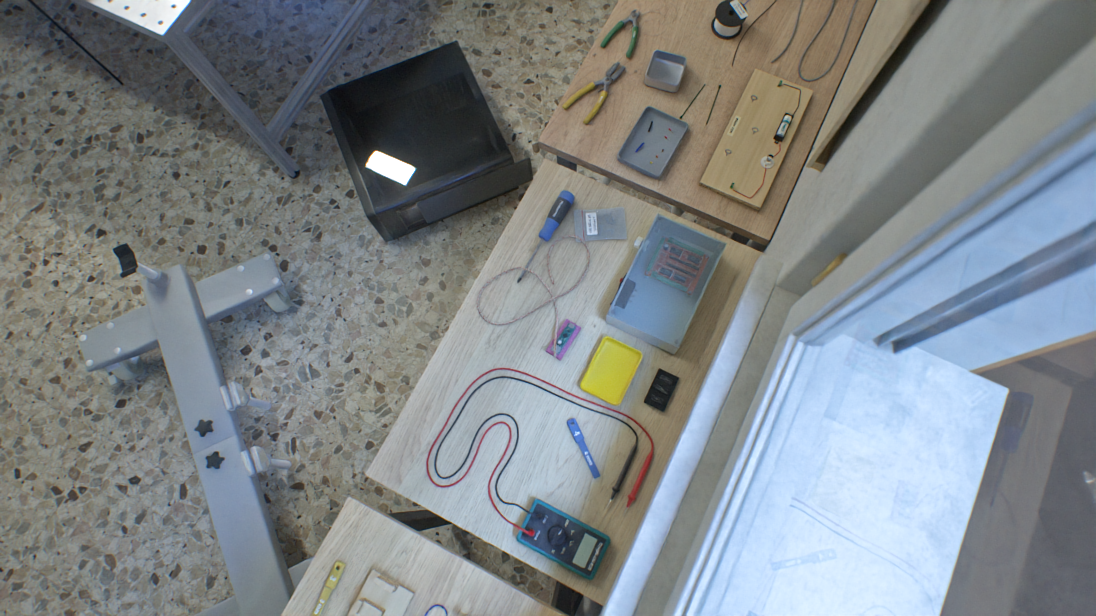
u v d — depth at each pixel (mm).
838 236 737
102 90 2284
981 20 505
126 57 2323
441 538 1805
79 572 1807
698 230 1216
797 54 1349
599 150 1296
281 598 1585
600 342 1158
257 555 1617
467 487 1090
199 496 1859
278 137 1981
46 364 1990
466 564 1035
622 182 1296
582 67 1355
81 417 1938
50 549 1828
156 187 2162
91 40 2351
